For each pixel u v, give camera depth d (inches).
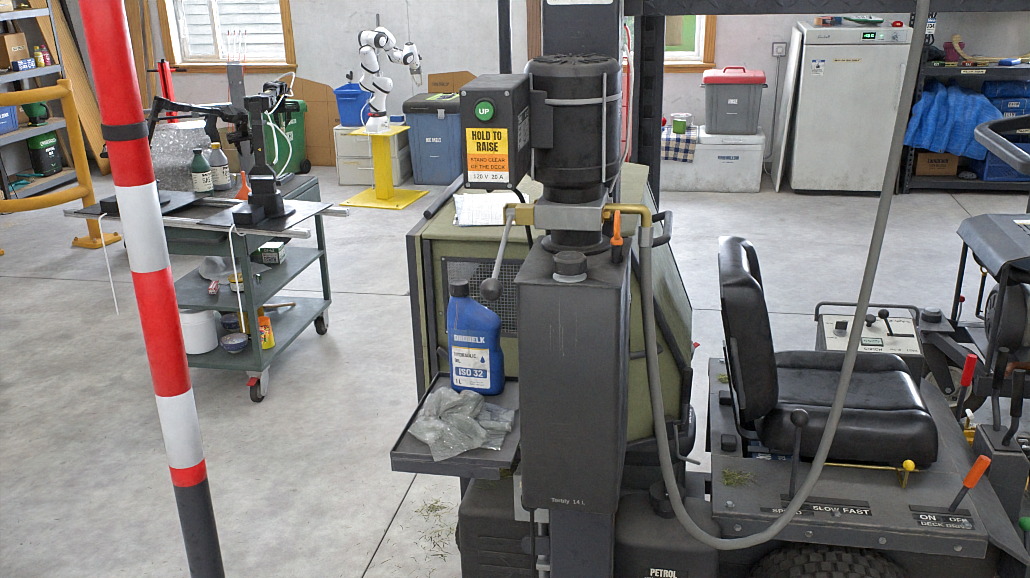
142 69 308.25
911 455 85.14
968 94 250.26
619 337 54.81
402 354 166.80
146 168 65.77
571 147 55.11
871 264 67.40
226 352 153.21
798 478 86.85
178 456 73.74
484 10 285.36
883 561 82.47
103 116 63.82
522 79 52.20
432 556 111.53
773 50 271.70
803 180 258.19
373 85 255.05
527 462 59.01
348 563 110.69
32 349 173.29
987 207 244.98
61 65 288.26
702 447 133.69
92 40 61.72
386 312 186.09
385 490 125.31
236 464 132.66
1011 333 126.81
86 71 316.67
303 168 300.32
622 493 96.21
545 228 57.68
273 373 160.75
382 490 125.33
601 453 57.71
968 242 133.91
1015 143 250.33
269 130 287.02
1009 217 135.42
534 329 55.38
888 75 243.73
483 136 50.28
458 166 278.97
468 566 84.47
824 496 83.96
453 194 89.30
